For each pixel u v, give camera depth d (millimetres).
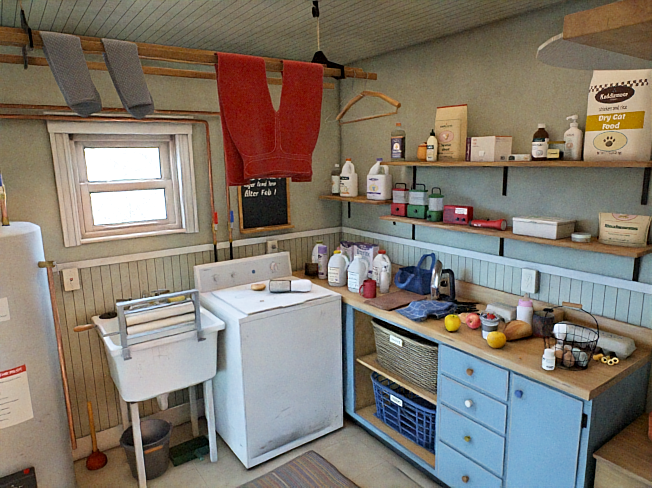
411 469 2569
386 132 3082
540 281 2306
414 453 2504
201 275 2865
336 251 2985
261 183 3156
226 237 3072
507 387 1929
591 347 1833
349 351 2857
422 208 2718
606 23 362
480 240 2576
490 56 2381
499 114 2381
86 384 2688
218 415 2851
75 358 2633
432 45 2677
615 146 1803
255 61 1658
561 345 1994
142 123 2642
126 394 2290
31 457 2093
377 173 3005
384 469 2573
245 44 2693
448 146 2487
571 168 2116
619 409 1814
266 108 1715
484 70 2420
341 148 3506
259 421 2564
